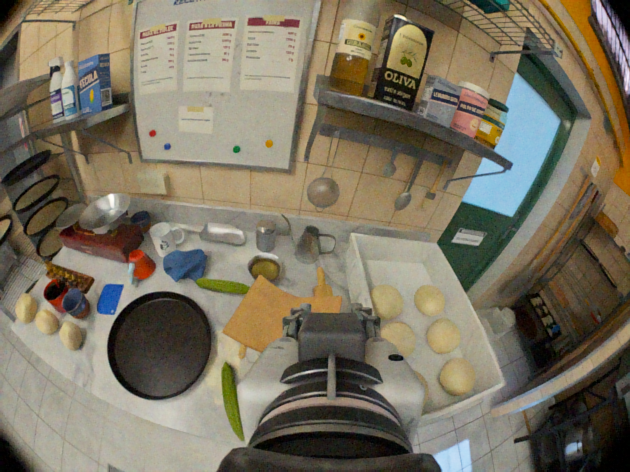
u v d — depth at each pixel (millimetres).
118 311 453
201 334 489
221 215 783
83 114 376
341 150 679
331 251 769
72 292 377
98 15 231
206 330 502
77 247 512
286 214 806
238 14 378
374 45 458
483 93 383
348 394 63
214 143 632
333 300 570
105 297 465
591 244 920
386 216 861
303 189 774
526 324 1511
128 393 303
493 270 1324
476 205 1020
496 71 445
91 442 396
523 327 1479
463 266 1394
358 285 631
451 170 720
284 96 553
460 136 410
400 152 677
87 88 328
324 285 630
